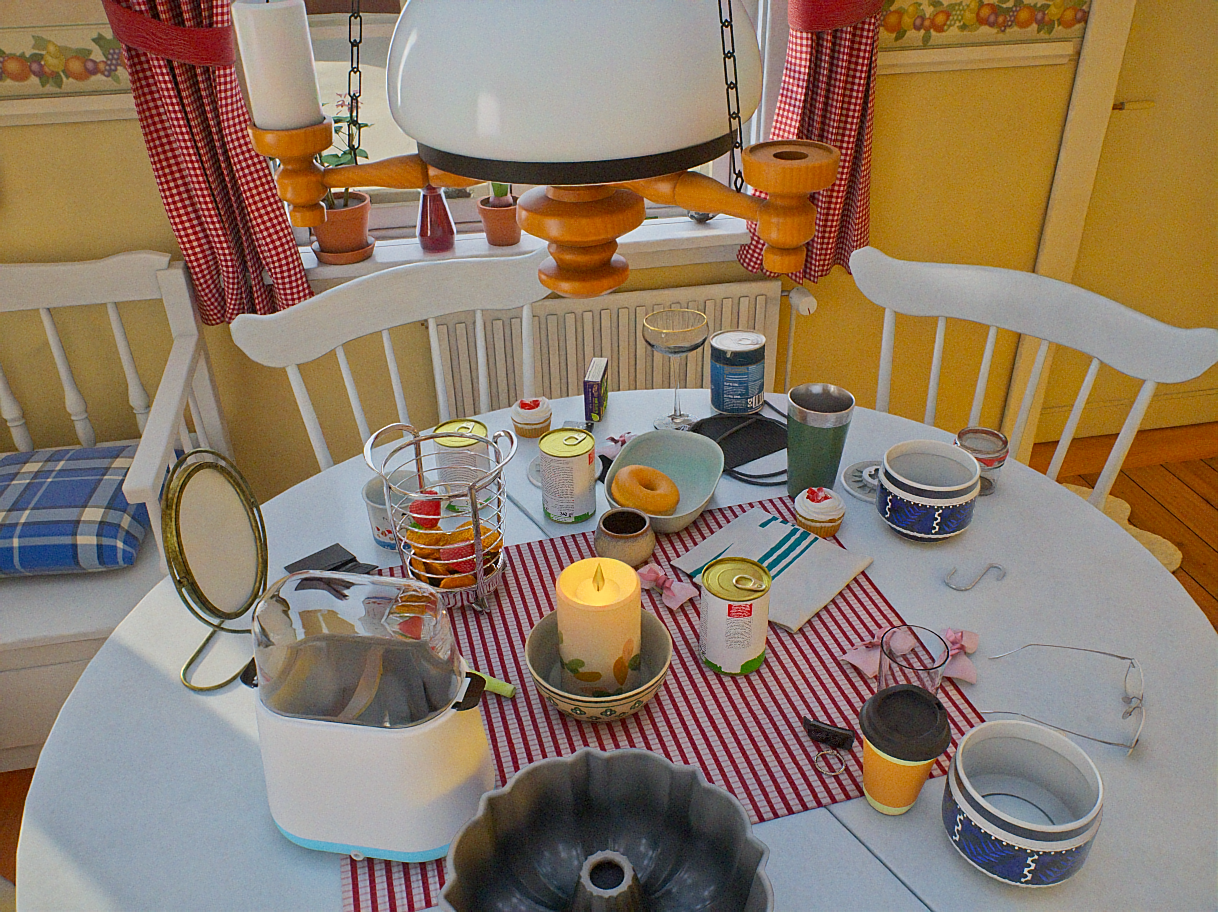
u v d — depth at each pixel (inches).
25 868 36.40
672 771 34.94
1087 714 41.83
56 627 64.78
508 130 27.09
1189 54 95.63
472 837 33.27
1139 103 94.58
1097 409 115.49
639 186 30.39
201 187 73.67
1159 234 105.23
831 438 52.69
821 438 52.63
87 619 65.40
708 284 91.39
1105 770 39.33
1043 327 64.98
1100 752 40.10
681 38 27.07
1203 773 39.12
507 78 26.61
